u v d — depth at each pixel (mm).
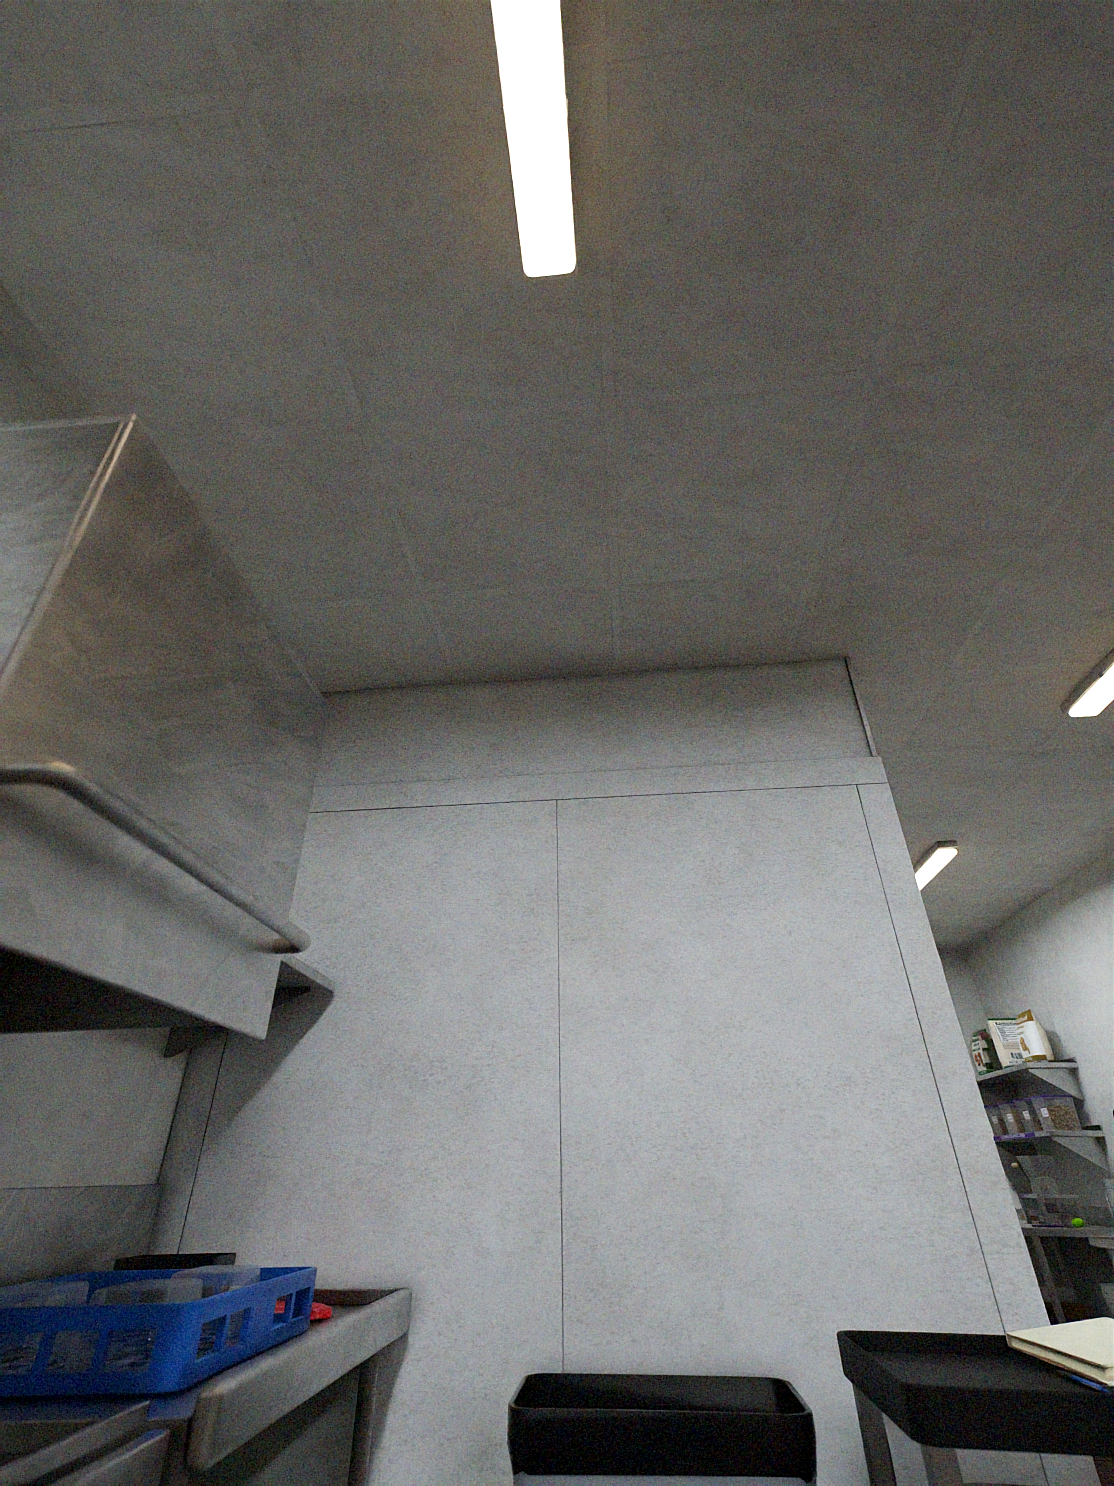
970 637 2495
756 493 1959
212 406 1731
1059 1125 4444
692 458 1861
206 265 1470
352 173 1340
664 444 1825
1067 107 1279
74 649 769
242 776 1096
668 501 1978
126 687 847
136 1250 1786
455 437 1803
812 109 1270
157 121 1280
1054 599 2337
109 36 1191
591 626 2423
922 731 3020
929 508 2012
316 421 1764
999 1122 5091
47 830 720
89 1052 1708
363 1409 1568
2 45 1203
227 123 1281
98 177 1349
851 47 1206
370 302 1529
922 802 3595
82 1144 1676
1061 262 1486
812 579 2243
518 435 1799
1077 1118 4600
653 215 1399
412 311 1545
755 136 1299
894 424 1787
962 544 2128
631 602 2323
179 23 1177
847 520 2044
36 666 718
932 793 3511
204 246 1442
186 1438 920
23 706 700
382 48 1199
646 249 1448
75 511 808
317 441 1811
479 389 1695
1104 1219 4386
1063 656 2593
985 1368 1320
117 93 1249
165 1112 1971
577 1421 1364
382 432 1790
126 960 822
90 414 1750
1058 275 1506
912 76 1238
